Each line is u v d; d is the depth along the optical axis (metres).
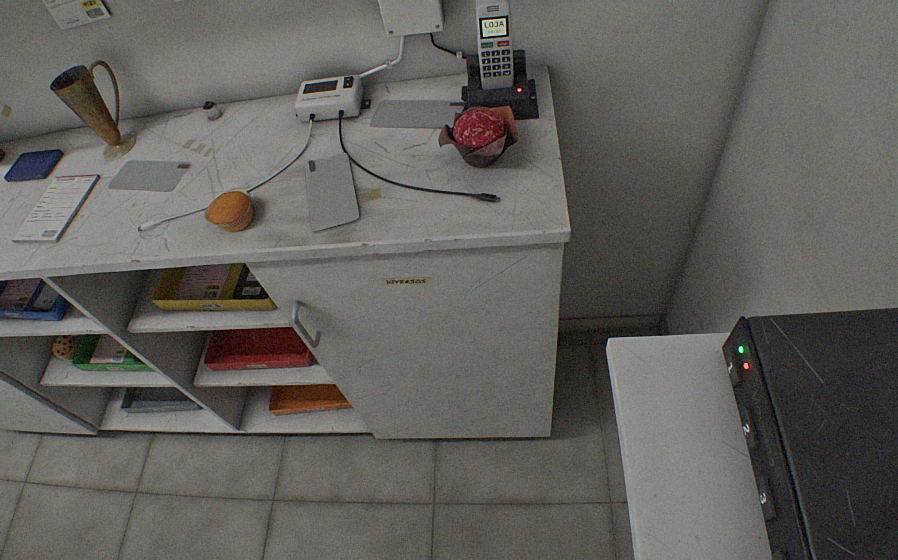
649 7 0.778
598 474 1.336
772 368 0.321
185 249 0.747
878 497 0.267
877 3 0.502
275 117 0.899
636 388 0.380
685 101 0.914
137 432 1.600
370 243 0.700
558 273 0.749
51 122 0.992
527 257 0.721
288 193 0.781
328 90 0.853
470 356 0.972
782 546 0.285
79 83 0.796
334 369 1.041
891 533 0.255
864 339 0.321
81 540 1.418
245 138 0.877
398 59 0.865
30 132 1.013
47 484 1.536
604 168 1.054
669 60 0.850
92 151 0.939
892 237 0.526
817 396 0.306
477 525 1.309
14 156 0.987
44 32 0.827
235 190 0.764
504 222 0.686
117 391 1.573
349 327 0.900
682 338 0.396
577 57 0.857
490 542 1.282
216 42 0.853
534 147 0.758
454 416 1.227
